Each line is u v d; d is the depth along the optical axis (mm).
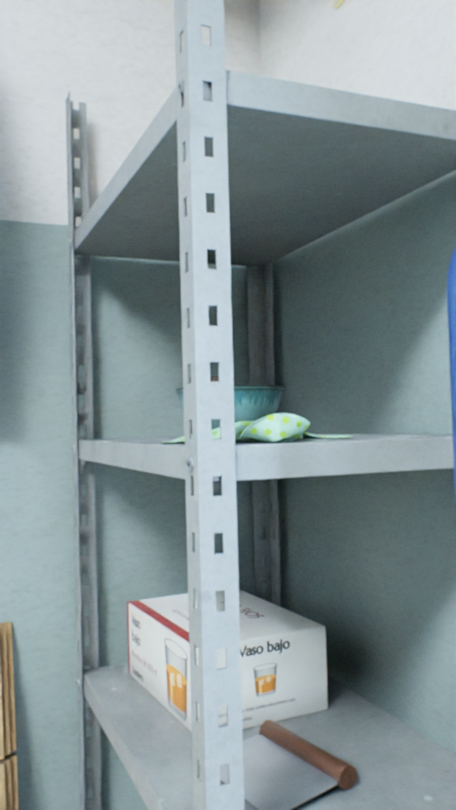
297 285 1263
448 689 904
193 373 633
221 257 640
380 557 1038
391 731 924
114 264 1266
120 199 917
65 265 1234
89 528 1204
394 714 1012
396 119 721
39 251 1218
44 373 1215
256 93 663
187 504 654
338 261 1134
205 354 631
